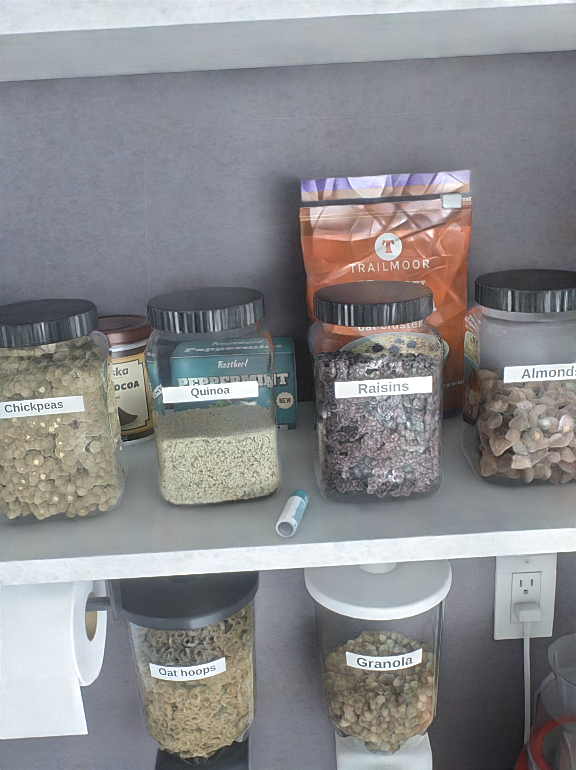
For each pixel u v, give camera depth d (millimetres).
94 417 564
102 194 743
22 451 559
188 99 718
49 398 546
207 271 769
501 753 971
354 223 694
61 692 622
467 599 898
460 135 734
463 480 612
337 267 696
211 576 765
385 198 751
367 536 535
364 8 425
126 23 424
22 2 420
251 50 569
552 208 758
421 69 715
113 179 739
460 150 738
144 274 768
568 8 446
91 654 654
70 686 620
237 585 752
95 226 752
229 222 754
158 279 770
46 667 610
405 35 530
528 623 885
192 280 771
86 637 642
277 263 768
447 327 704
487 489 595
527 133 735
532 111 729
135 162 734
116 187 741
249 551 531
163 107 719
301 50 588
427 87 720
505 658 926
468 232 703
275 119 725
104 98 715
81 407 551
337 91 719
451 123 730
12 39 446
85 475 576
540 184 750
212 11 424
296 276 773
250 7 423
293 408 729
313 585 746
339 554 534
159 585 755
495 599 893
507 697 944
